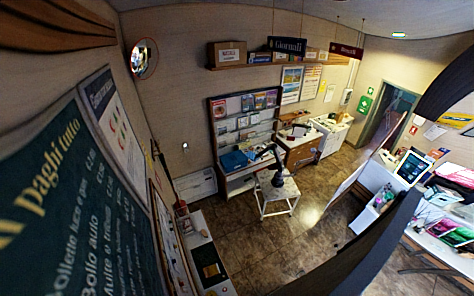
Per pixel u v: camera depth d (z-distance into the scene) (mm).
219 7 1574
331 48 1983
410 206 336
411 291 1484
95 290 206
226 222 2688
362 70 3274
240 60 1828
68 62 338
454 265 1207
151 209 930
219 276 1296
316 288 347
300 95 2954
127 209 556
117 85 920
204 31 1677
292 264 2072
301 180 3372
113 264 309
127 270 359
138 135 1240
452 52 1779
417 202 341
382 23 1354
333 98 3543
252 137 2914
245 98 2429
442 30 1512
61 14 300
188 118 2231
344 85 3472
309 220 2626
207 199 3077
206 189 2953
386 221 372
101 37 627
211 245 1539
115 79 894
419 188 1726
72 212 245
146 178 1025
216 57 1685
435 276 1588
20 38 195
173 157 2483
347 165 3654
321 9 1492
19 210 145
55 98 272
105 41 697
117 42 1015
